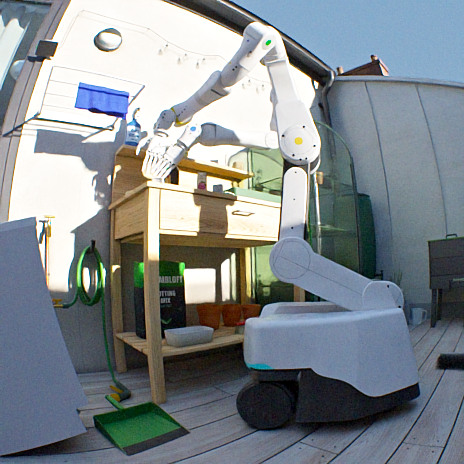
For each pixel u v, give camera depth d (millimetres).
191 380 1322
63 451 564
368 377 749
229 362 1626
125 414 858
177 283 1413
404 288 2410
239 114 2181
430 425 608
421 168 2310
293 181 1060
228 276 1954
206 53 2036
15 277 564
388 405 725
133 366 1468
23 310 566
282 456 645
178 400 1073
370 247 2426
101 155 1481
